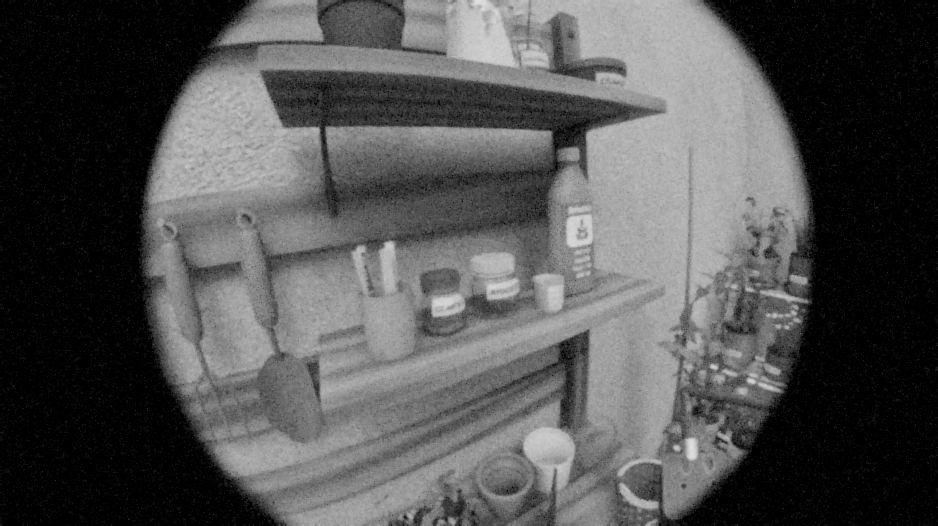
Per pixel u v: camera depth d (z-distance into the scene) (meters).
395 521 0.413
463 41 0.273
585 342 0.592
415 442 0.462
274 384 0.335
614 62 0.365
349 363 0.297
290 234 0.344
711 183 0.888
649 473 0.440
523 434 0.612
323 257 0.387
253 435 0.363
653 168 0.714
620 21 0.603
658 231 0.756
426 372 0.273
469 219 0.458
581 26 0.549
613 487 0.472
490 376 0.547
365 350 0.323
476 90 0.276
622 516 0.396
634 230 0.703
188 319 0.271
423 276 0.342
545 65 0.358
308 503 0.386
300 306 0.380
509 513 0.427
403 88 0.252
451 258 0.478
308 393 0.352
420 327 0.372
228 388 0.325
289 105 0.252
